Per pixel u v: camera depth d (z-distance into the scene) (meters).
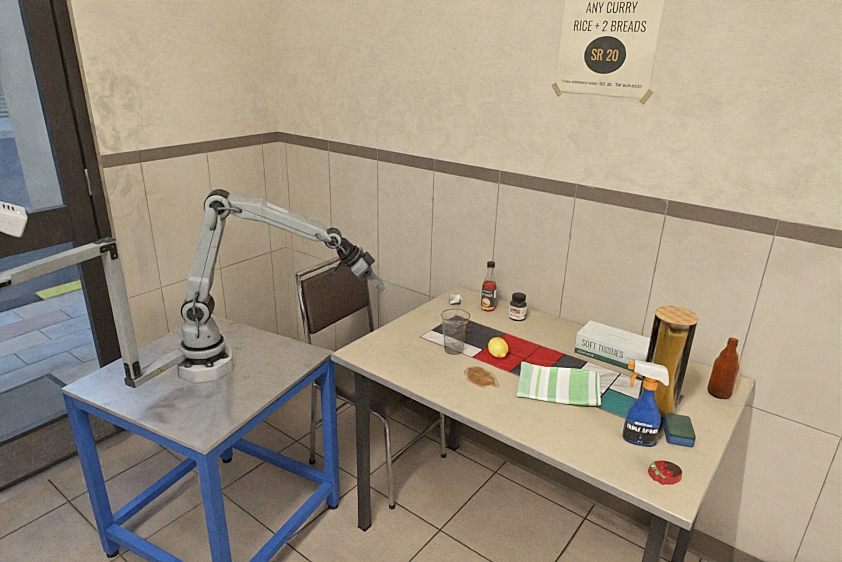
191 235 2.592
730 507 1.955
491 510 2.252
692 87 1.651
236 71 2.558
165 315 2.593
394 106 2.332
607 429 1.530
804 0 1.440
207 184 2.589
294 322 3.209
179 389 1.758
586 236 1.986
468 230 2.287
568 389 1.680
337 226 2.756
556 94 1.903
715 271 1.760
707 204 1.718
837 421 1.675
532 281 2.174
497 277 2.268
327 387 2.011
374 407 2.099
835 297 1.587
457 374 1.761
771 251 1.650
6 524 2.135
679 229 1.789
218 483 1.583
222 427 1.595
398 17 2.194
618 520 2.221
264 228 2.907
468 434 2.626
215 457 1.551
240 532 2.126
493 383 1.719
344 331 2.959
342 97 2.492
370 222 2.611
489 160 2.134
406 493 2.325
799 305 1.647
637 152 1.798
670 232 1.808
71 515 2.181
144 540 1.913
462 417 1.575
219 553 1.651
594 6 1.747
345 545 2.083
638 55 1.712
